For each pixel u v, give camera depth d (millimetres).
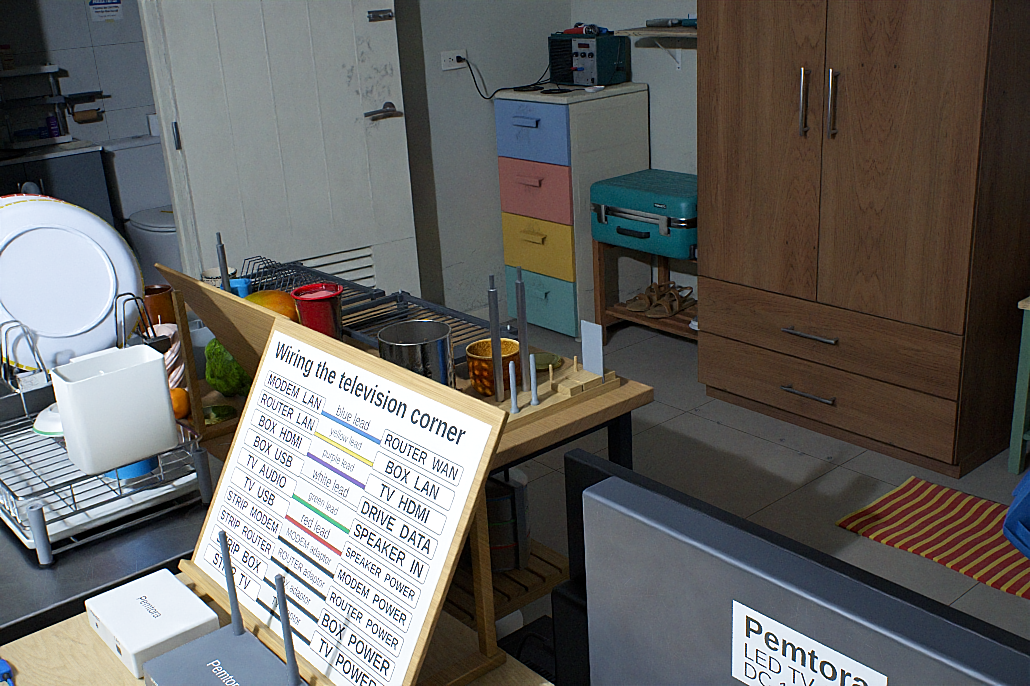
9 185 4650
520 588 1994
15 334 1397
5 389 2016
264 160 3700
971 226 2852
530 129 4246
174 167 3643
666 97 4290
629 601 794
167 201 5307
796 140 3197
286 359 1295
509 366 1801
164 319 2213
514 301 4618
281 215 3783
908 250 3011
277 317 1333
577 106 4100
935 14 2774
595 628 836
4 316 1394
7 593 1343
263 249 3780
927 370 3065
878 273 3104
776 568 688
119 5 5127
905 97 2898
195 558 1329
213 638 1160
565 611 1243
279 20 3603
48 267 1441
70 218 1475
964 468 3143
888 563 2746
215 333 1849
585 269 4321
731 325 3583
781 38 3144
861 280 3153
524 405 1855
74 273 1457
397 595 1056
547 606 2658
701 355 3723
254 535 1252
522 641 1363
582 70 4271
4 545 1458
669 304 4282
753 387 3581
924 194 2930
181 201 3673
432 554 1036
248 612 1215
